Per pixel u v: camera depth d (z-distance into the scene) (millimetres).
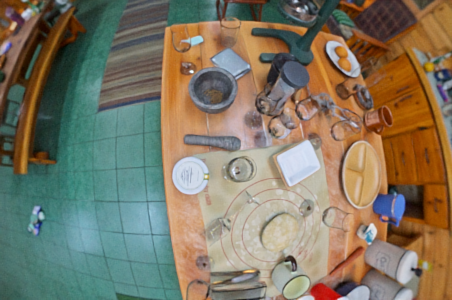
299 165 390
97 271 1126
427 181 593
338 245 371
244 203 397
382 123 348
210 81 410
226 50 450
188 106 441
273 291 352
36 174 1282
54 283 1045
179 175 346
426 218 564
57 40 1127
